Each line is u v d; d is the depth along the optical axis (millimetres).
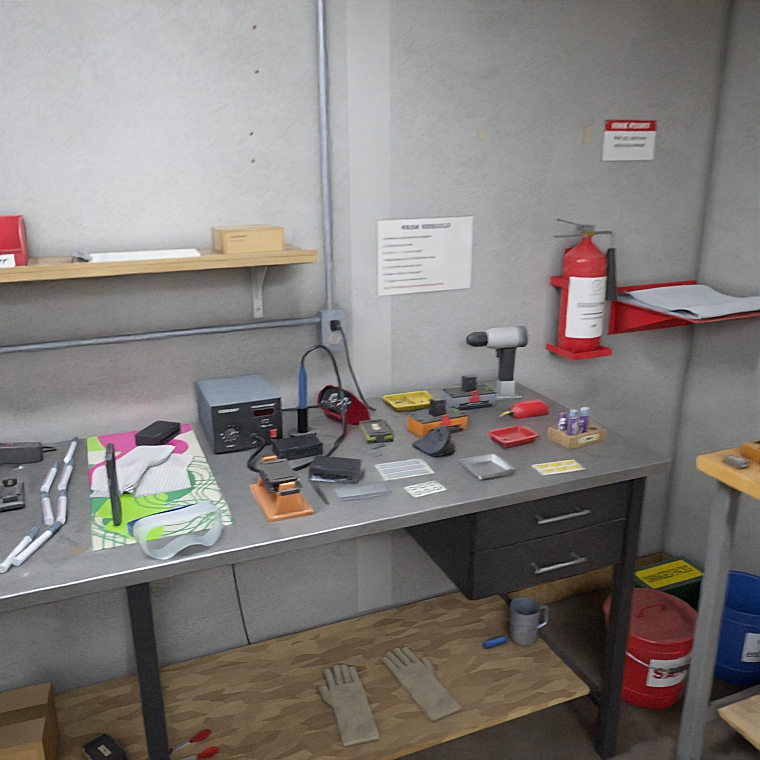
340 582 2295
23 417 1795
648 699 2139
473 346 2061
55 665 2009
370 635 2208
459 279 2149
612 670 1879
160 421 1860
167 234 1803
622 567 1790
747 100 2236
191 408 1951
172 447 1717
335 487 1558
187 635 2139
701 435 2576
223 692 1979
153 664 1364
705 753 1990
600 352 2245
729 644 2211
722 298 2310
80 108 1655
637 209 2328
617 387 2508
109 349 1827
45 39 1592
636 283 2412
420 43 1911
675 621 2137
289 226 1914
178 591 2088
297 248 1829
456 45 1949
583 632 2496
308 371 2051
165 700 1952
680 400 2641
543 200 2187
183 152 1764
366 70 1876
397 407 1997
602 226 2295
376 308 2076
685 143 2328
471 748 2014
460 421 1852
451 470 1637
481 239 2143
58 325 1766
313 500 1501
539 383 2374
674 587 2455
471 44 1965
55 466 1643
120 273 1560
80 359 1808
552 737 2049
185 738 1824
